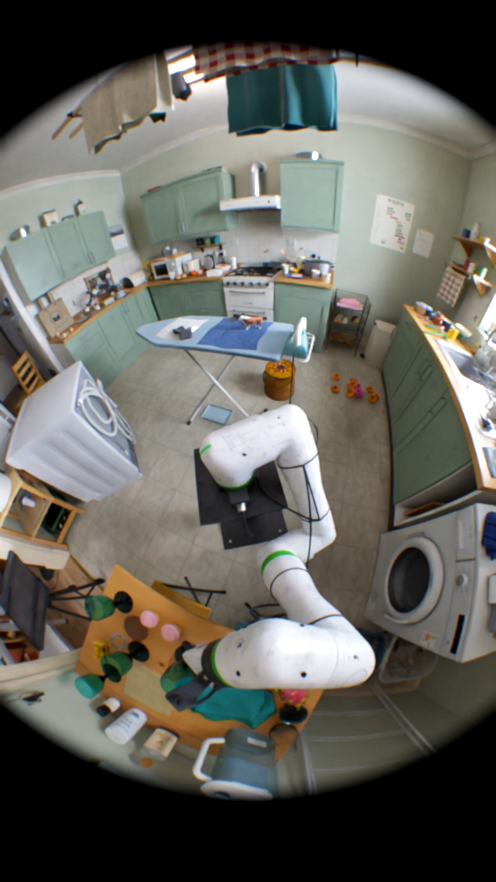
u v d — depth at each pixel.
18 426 0.732
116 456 1.157
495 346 0.719
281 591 0.351
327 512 0.556
